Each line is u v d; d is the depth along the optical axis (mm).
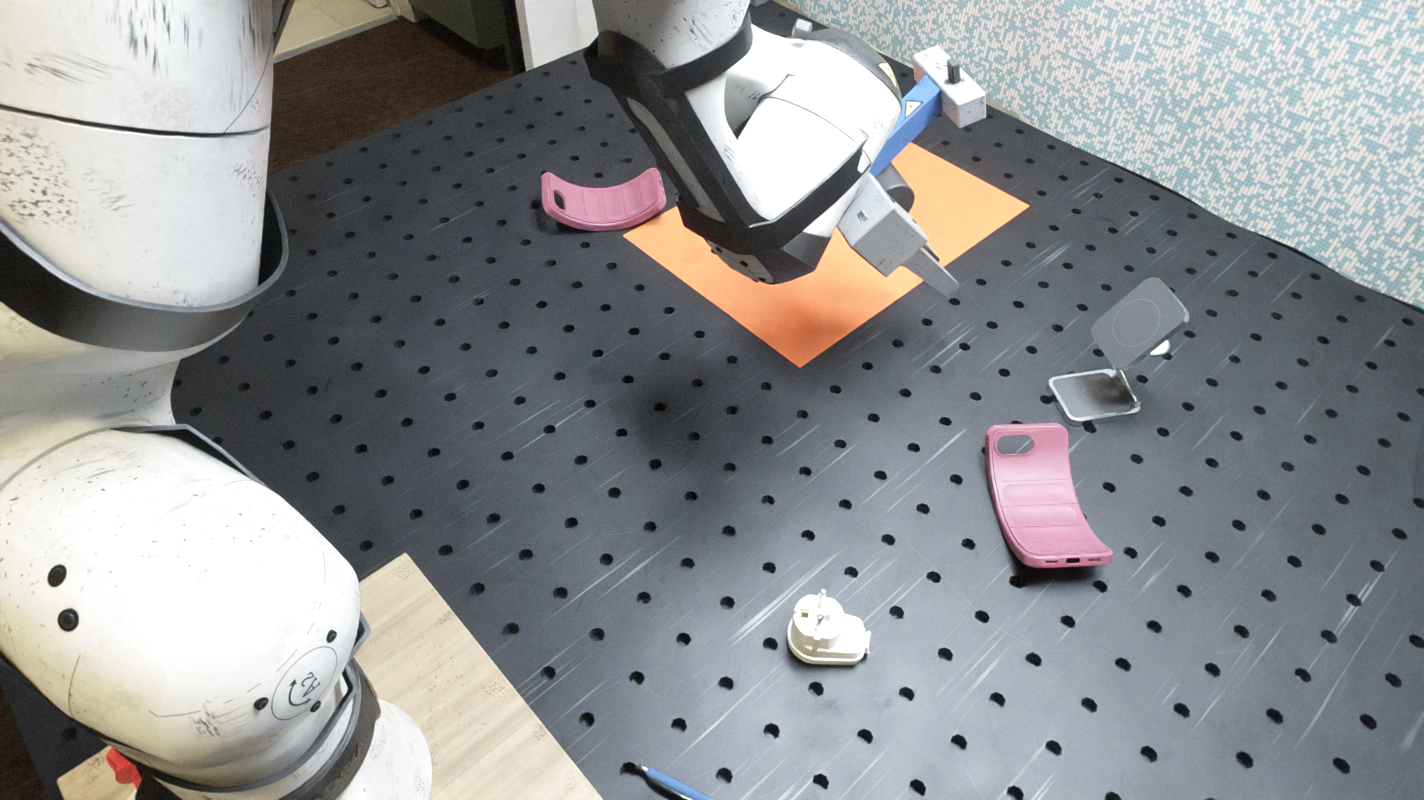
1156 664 731
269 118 342
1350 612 764
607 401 915
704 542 805
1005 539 809
